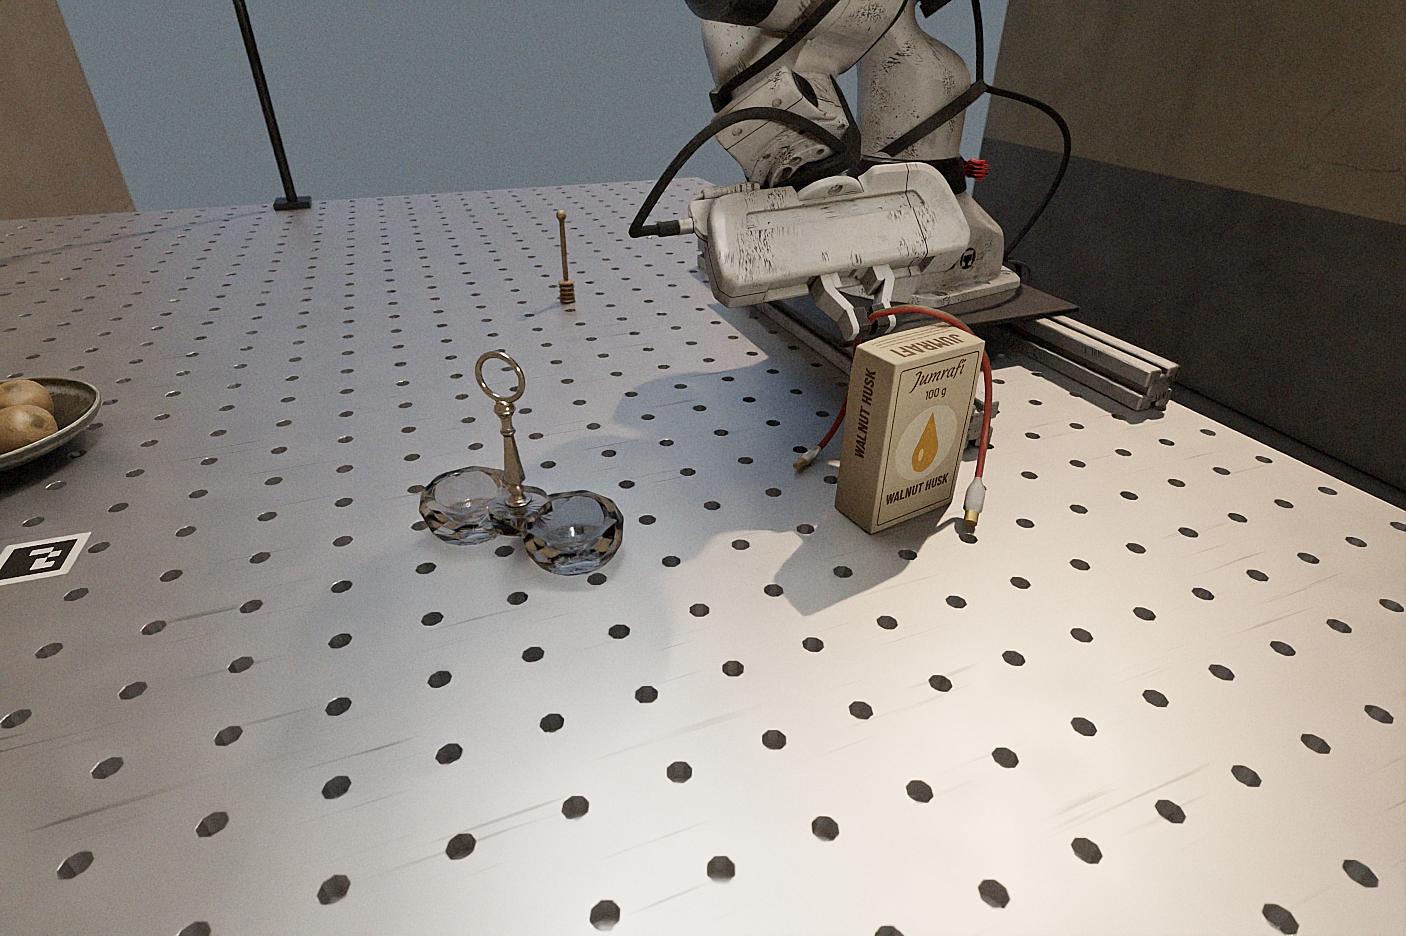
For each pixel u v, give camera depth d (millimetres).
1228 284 2240
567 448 614
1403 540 516
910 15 698
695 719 377
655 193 502
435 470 582
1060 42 2682
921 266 570
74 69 2182
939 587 468
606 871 310
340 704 390
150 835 321
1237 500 558
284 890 301
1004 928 292
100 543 498
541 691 392
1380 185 1838
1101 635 433
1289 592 467
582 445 619
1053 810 336
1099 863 315
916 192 560
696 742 365
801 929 291
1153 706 388
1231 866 314
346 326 849
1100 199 2627
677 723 375
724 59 569
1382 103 1808
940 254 551
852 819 331
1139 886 307
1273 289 2118
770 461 599
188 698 385
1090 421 666
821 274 526
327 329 841
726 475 580
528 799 338
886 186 552
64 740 362
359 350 789
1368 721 381
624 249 1147
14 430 546
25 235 1179
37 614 438
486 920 292
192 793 338
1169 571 484
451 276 1018
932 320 753
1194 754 363
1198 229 2302
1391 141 1803
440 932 288
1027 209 2963
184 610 442
